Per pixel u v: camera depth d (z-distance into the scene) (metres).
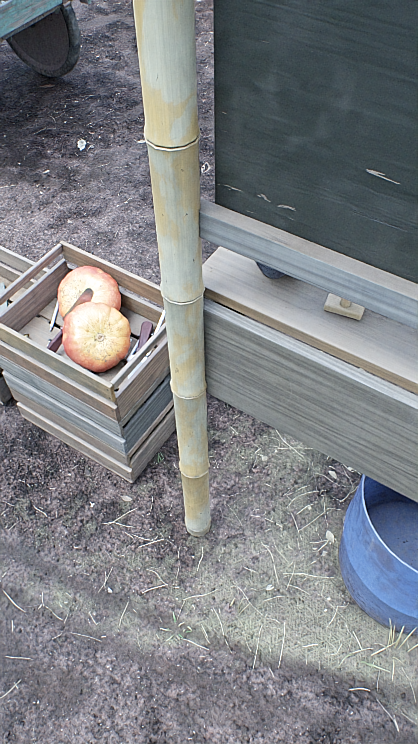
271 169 0.815
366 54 0.644
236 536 1.763
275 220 0.872
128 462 1.757
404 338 0.995
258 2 0.670
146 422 1.745
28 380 1.740
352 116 0.700
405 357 0.972
